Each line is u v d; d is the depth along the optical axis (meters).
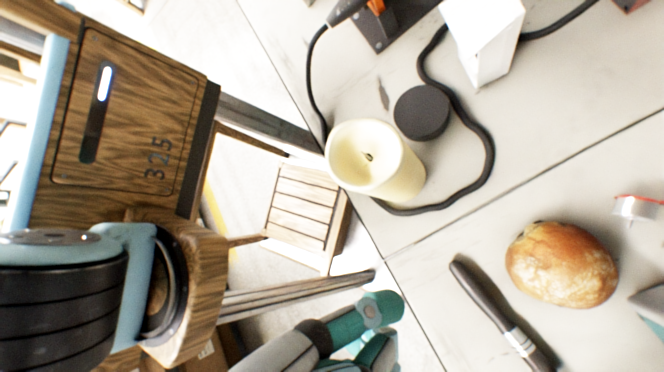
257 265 1.678
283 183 1.247
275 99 1.735
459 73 0.431
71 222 0.351
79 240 0.265
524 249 0.338
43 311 0.225
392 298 0.164
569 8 0.377
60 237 0.265
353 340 0.147
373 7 0.445
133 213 0.385
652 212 0.305
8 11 0.277
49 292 0.226
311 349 0.127
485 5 0.307
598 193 0.346
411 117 0.427
